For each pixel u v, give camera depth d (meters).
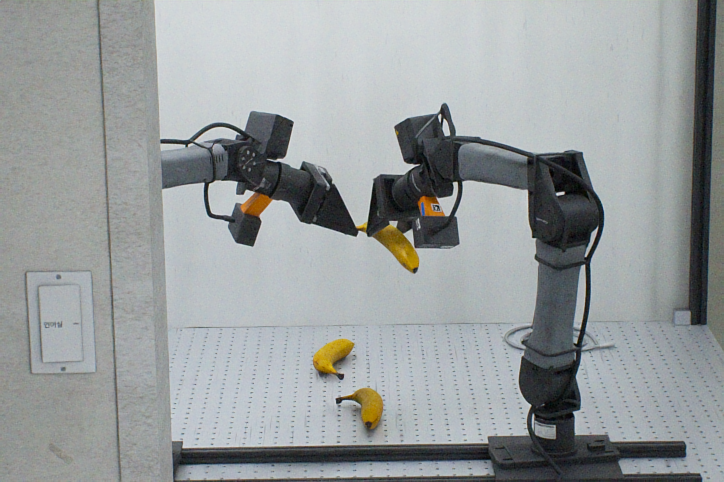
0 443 2.267
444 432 3.157
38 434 2.264
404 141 3.102
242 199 3.686
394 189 3.162
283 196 3.136
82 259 2.214
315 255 3.712
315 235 3.702
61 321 2.220
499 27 3.614
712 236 3.903
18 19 2.149
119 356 2.233
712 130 3.851
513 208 3.692
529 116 3.650
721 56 3.816
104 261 2.214
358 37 3.614
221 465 3.028
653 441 3.046
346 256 3.718
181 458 3.036
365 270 3.718
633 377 3.417
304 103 3.644
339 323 3.749
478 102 3.644
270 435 3.156
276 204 3.690
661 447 3.031
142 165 2.179
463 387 3.375
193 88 3.639
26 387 2.250
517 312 3.739
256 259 3.716
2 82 2.166
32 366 2.237
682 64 3.627
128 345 2.229
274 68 3.628
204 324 3.749
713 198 3.884
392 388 3.376
